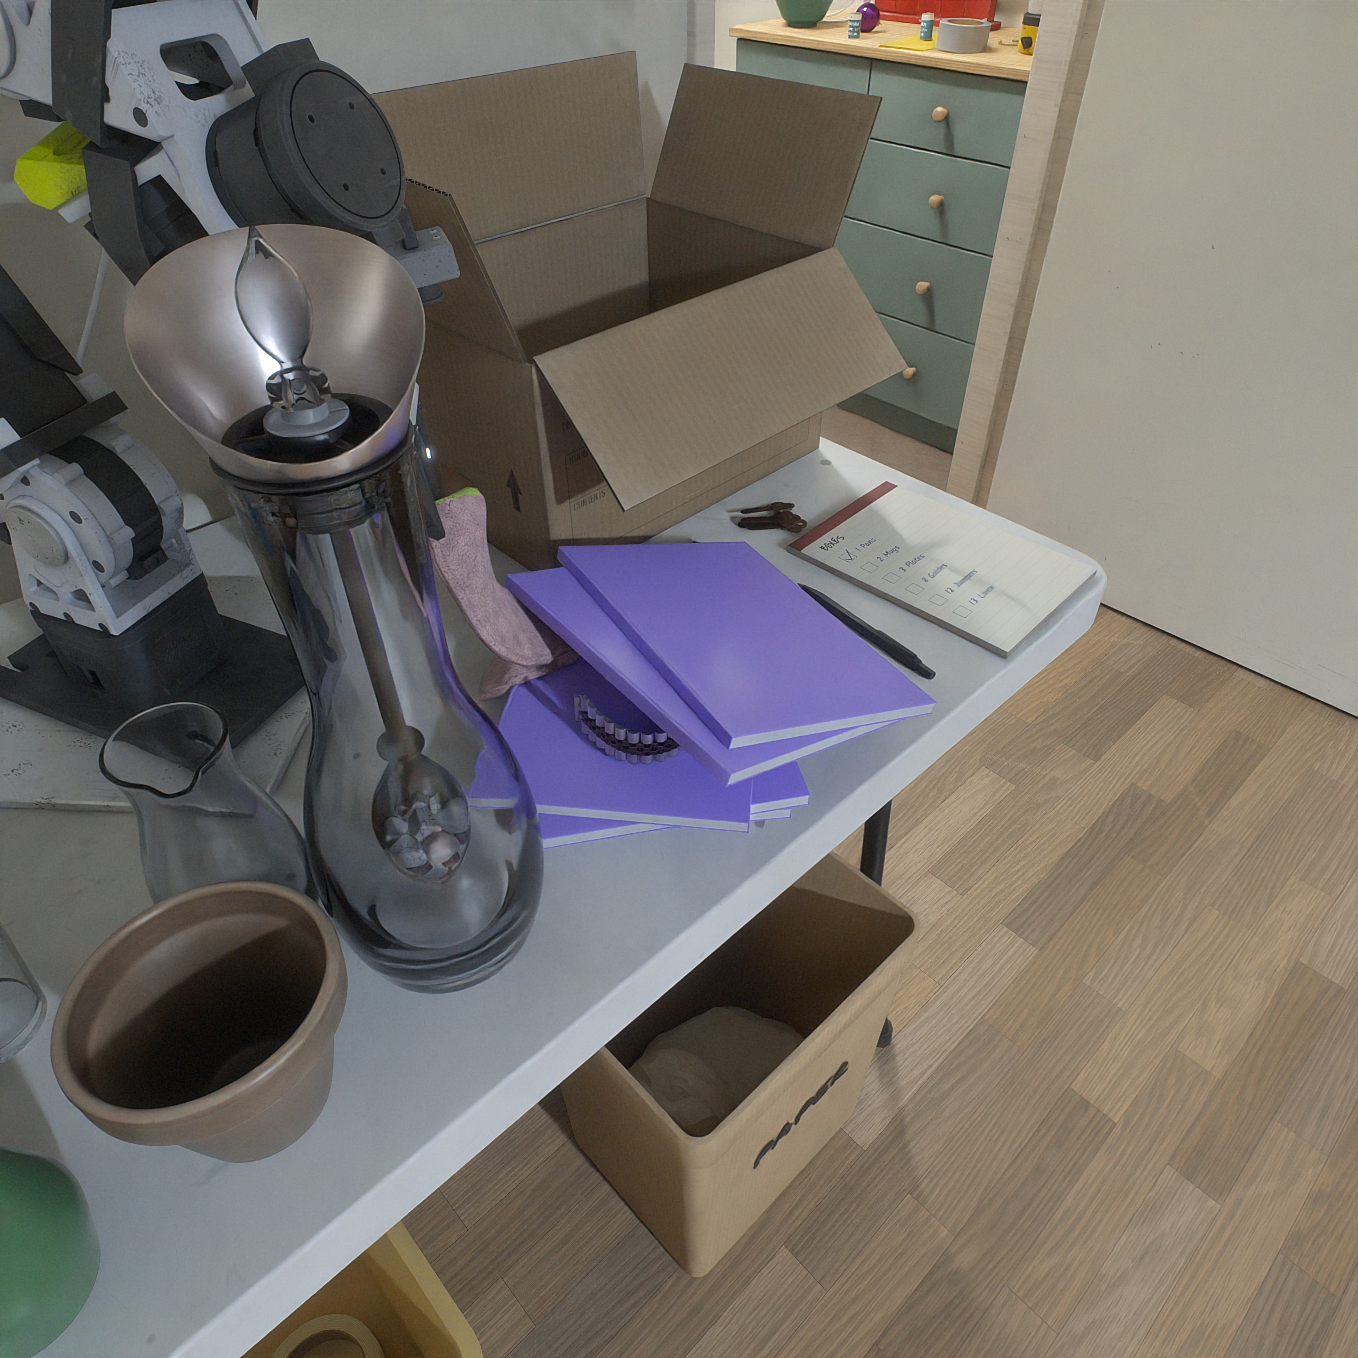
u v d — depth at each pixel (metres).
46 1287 0.366
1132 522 1.833
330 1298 0.880
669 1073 1.061
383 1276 0.858
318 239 0.352
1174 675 1.810
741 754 0.535
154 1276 0.410
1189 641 1.867
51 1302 0.371
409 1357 0.845
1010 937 1.381
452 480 0.823
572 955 0.527
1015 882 1.454
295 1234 0.422
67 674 0.678
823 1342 1.011
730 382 0.735
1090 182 1.599
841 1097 1.084
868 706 0.598
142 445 0.586
